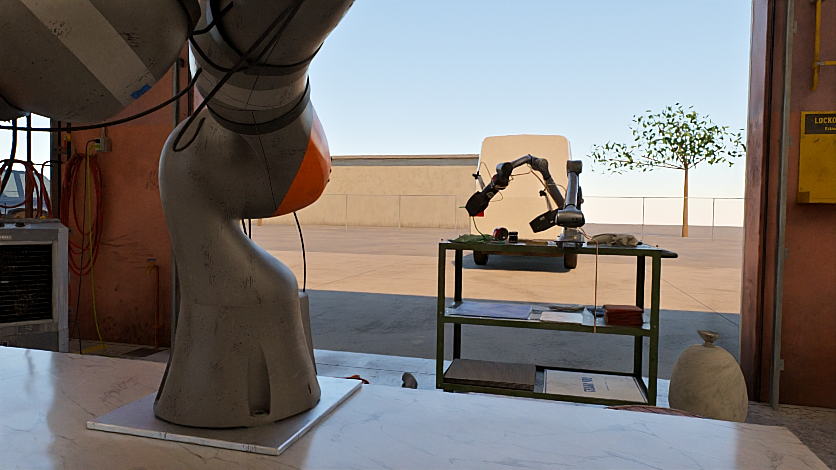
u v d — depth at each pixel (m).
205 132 0.744
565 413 0.827
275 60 0.556
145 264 4.084
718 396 2.560
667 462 0.668
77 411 0.799
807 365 3.015
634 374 3.020
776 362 2.939
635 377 3.022
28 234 3.134
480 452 0.686
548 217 2.790
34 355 1.096
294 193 0.793
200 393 0.730
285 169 0.745
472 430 0.756
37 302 3.305
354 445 0.700
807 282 3.005
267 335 0.766
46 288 3.211
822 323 2.992
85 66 0.393
